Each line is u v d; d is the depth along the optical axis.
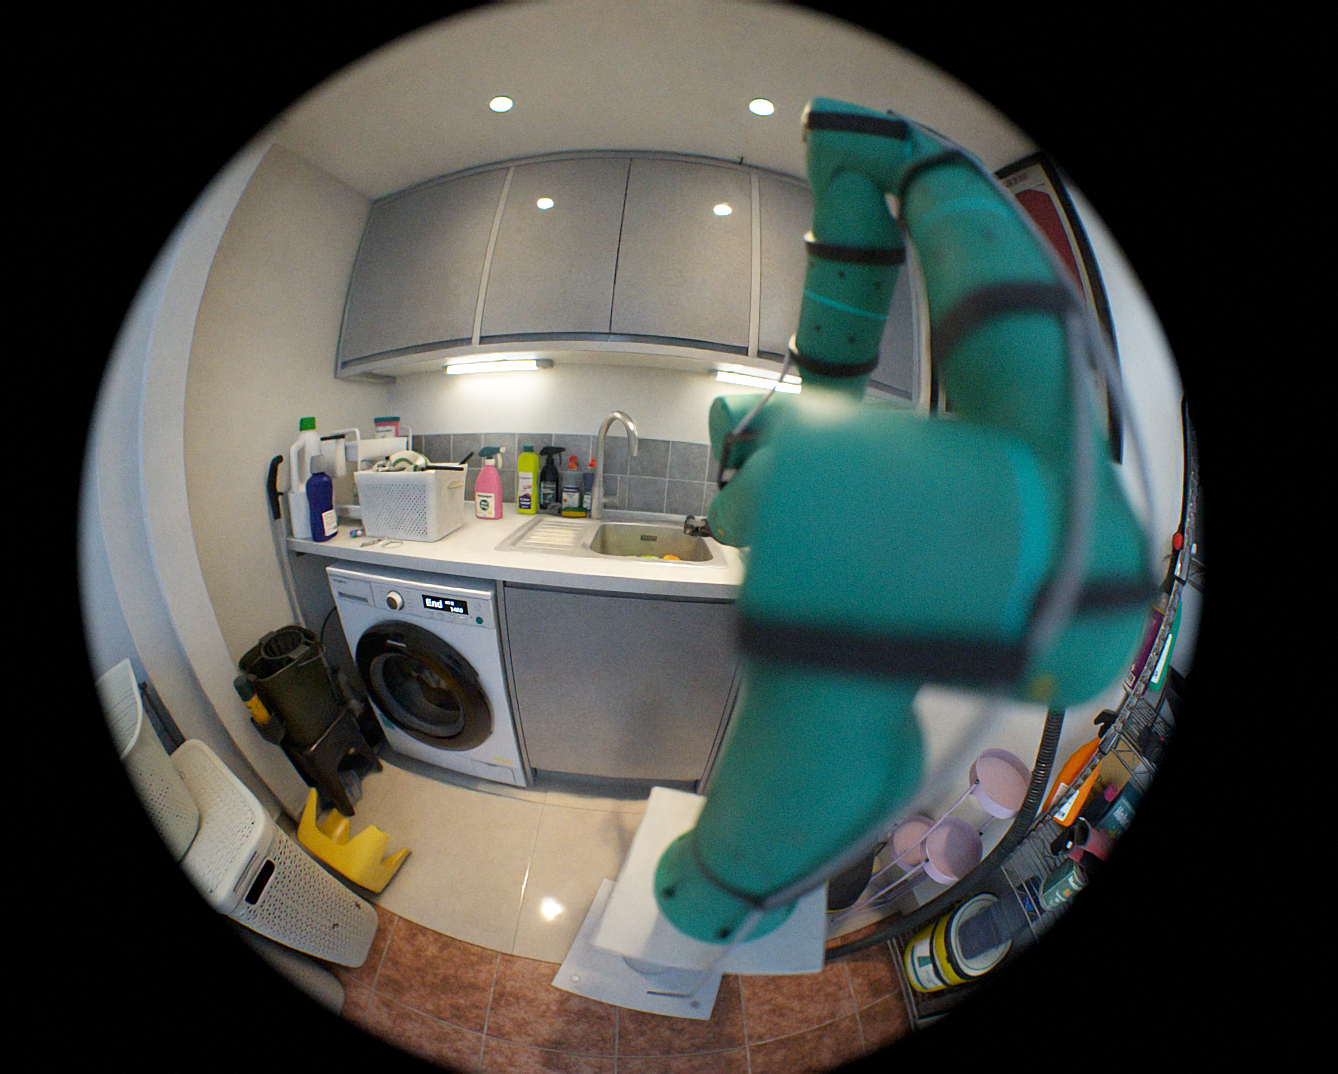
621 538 1.219
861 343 0.285
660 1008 0.283
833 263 0.234
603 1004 0.294
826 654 0.099
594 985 0.352
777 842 0.123
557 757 0.987
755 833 0.133
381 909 0.394
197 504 0.374
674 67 0.245
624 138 0.574
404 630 0.781
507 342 0.876
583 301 0.830
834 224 0.201
